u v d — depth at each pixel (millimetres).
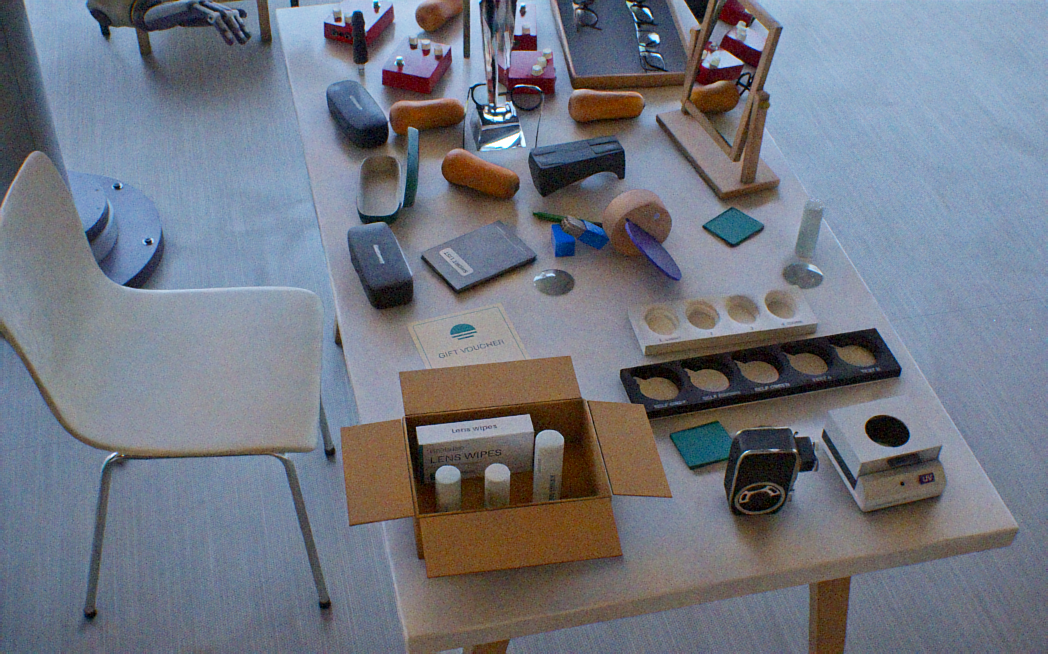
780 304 2044
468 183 2214
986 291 3227
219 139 3606
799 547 1711
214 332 2410
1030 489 2775
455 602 1638
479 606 1635
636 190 2083
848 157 3613
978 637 2507
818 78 3894
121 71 3838
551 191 2220
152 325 2414
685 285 2075
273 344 2389
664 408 1857
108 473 2250
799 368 1944
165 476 2748
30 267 2171
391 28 2606
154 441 2209
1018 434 2887
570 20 2628
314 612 2516
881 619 2532
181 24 2408
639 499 1763
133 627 2481
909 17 4163
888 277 3256
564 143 2229
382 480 1670
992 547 1759
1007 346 3088
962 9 4208
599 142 2232
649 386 1910
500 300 2040
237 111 3704
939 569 2620
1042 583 2600
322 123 2368
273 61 3893
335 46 2554
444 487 1651
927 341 3094
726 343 1980
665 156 2320
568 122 2387
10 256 2105
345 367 2989
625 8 2667
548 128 2372
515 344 1970
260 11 3905
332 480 2751
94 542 2359
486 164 2208
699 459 1808
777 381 1900
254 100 3745
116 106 3710
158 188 3445
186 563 2590
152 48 3931
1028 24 4152
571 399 1775
